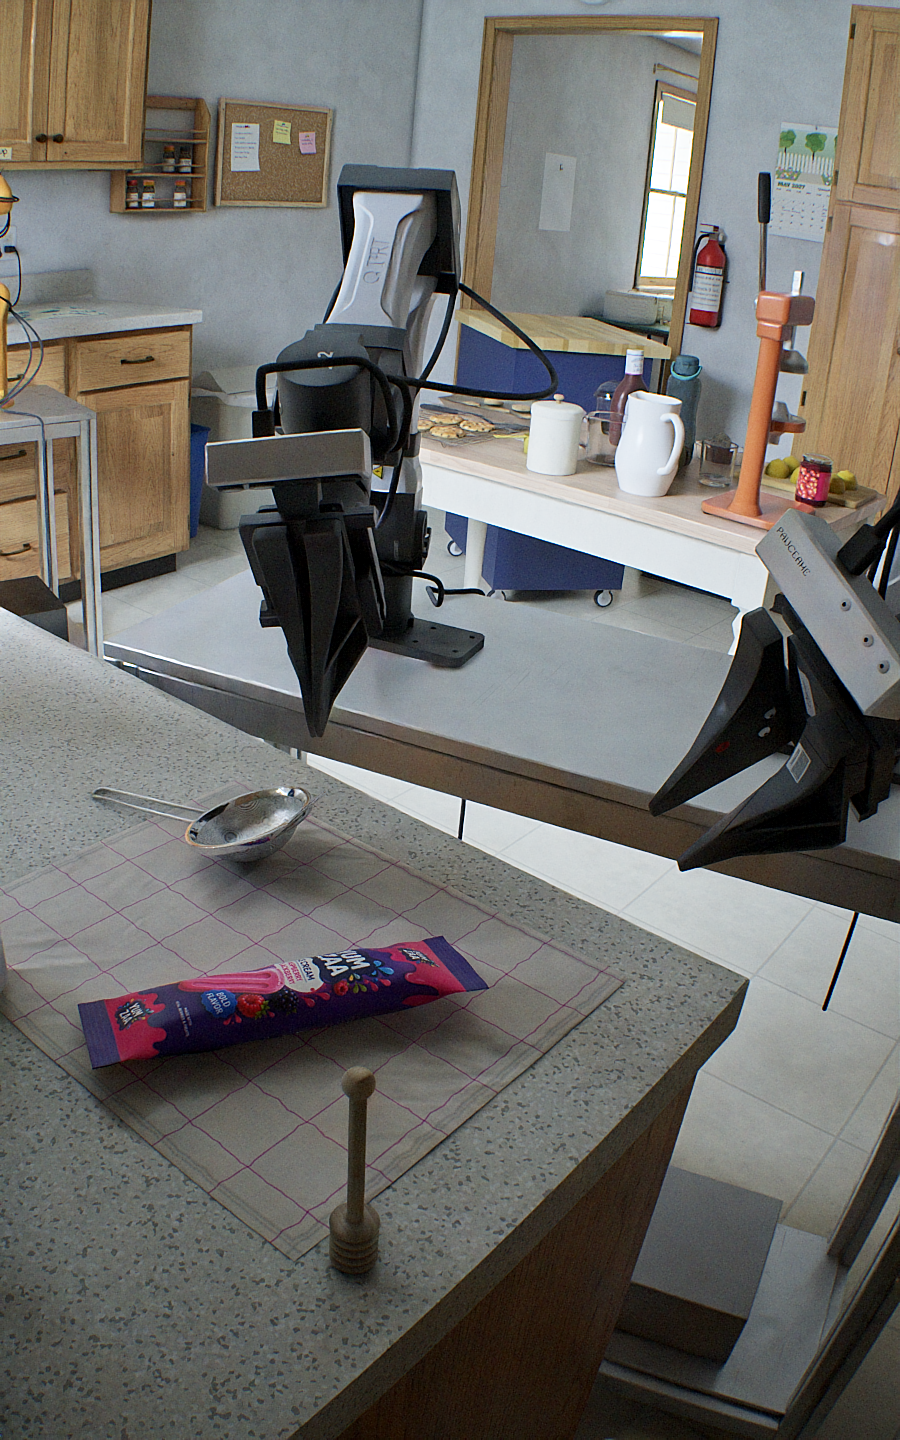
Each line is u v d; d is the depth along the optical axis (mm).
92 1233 425
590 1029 571
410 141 4584
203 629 1050
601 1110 518
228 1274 416
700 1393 1121
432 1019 569
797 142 3572
